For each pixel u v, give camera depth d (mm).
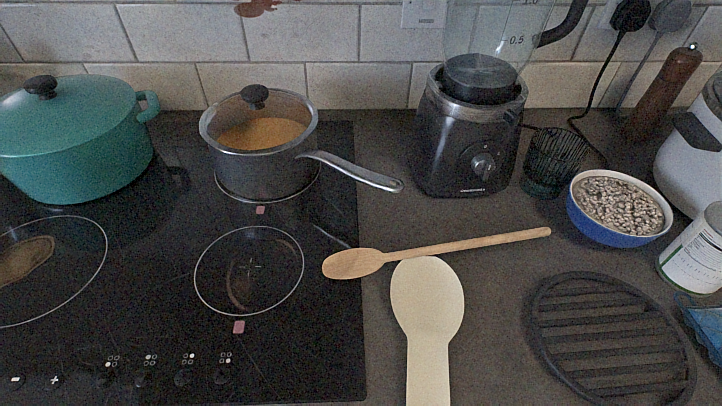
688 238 489
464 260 546
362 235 574
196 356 441
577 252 559
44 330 459
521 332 474
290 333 462
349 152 695
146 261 528
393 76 746
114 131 563
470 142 546
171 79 732
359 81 750
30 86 538
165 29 665
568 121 773
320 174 654
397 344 461
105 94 590
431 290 505
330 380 426
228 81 740
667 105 681
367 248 529
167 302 487
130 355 441
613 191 559
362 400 414
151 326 465
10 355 439
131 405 405
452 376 437
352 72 736
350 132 736
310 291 501
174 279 510
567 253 557
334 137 724
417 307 486
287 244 551
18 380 419
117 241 551
